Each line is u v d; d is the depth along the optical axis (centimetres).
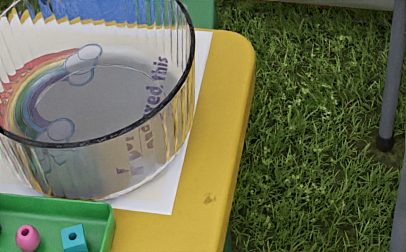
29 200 63.3
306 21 150.9
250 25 153.3
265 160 131.0
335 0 139.3
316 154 131.4
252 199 126.6
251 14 153.9
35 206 63.7
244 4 155.3
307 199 123.3
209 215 63.5
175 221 63.4
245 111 71.3
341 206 122.9
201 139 68.8
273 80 142.2
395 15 111.0
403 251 76.3
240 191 125.7
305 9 155.3
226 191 65.2
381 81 139.2
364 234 120.5
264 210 125.1
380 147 130.2
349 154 129.4
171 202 64.6
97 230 63.1
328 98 137.7
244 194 126.0
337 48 147.5
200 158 67.4
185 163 67.2
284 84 142.5
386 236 118.2
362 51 144.3
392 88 120.4
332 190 126.6
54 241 62.7
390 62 117.3
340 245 119.8
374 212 122.7
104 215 63.1
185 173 66.5
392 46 115.0
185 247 61.7
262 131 134.1
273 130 135.6
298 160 131.0
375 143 132.1
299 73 144.0
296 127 135.0
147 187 65.8
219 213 63.7
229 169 66.6
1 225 64.0
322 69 141.2
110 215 61.2
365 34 147.5
